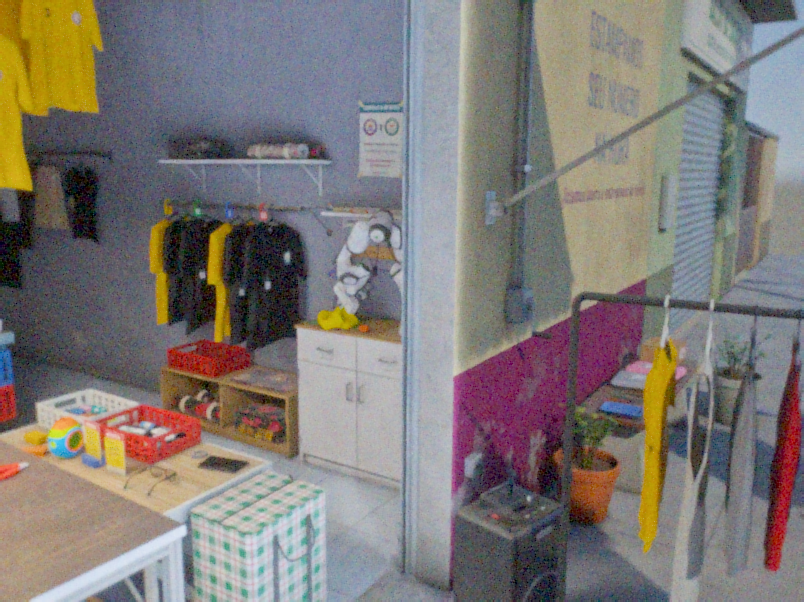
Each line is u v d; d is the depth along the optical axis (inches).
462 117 102.47
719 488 154.13
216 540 95.86
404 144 107.56
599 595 115.01
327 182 169.69
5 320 259.43
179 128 194.65
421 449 114.07
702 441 77.41
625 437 150.83
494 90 110.52
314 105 168.40
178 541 75.56
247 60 177.68
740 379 195.32
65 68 149.21
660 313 231.89
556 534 98.83
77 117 218.52
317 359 156.71
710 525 138.01
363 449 153.35
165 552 74.28
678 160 233.62
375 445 151.37
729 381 188.19
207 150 178.65
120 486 104.31
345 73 162.25
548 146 132.51
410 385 114.36
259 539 93.41
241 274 167.10
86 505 79.70
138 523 75.77
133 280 215.42
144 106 201.08
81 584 66.08
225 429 178.72
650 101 193.86
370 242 165.45
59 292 237.87
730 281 375.25
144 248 210.36
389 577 119.43
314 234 174.24
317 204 172.34
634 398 159.71
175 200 182.77
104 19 204.89
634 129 98.90
